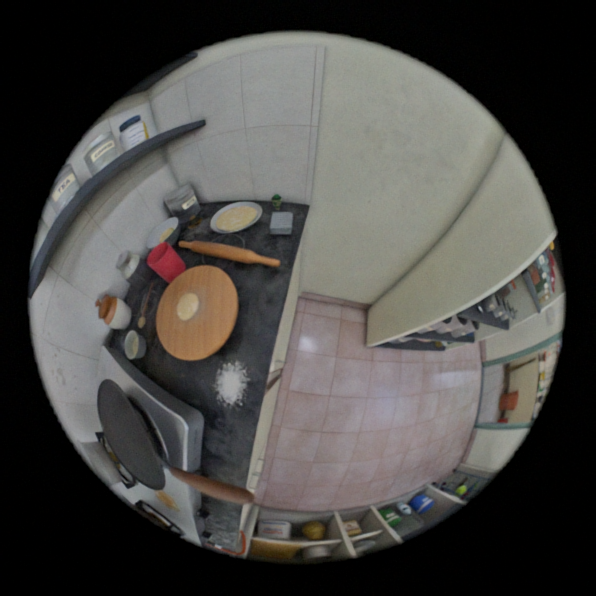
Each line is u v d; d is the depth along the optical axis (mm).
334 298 1173
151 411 145
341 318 1208
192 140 253
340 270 859
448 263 407
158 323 264
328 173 386
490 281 201
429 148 177
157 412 148
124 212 237
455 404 777
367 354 1085
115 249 250
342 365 1051
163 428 136
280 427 839
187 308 267
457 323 521
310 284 1072
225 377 268
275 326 320
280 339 518
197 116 167
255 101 162
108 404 86
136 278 305
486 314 343
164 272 307
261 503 428
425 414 805
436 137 129
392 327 799
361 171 349
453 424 663
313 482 593
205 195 500
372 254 682
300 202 509
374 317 1078
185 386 249
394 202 409
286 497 494
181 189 381
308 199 491
